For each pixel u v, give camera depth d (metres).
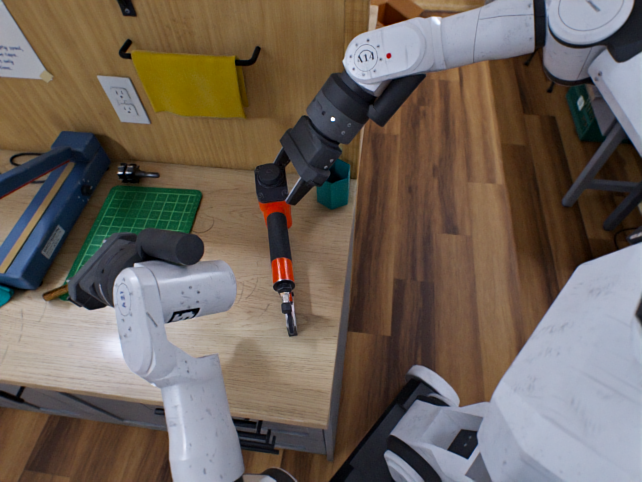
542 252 1.898
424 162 2.235
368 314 1.746
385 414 1.347
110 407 1.147
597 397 0.303
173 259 0.441
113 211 0.926
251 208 0.928
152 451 1.470
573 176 2.154
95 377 0.723
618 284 0.363
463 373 1.599
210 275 0.470
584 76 0.521
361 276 1.849
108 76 0.820
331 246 0.865
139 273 0.419
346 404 1.545
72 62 0.808
